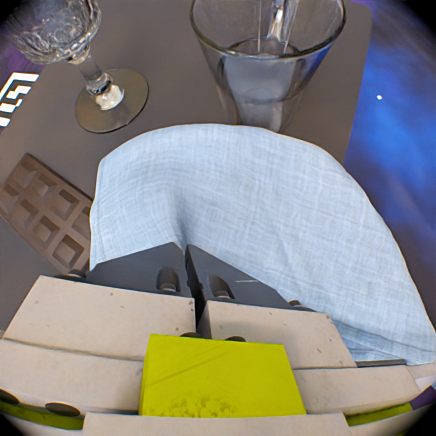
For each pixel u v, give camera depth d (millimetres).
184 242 143
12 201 210
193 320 65
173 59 236
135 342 55
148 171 156
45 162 223
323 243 156
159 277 87
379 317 140
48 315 53
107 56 250
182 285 82
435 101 195
